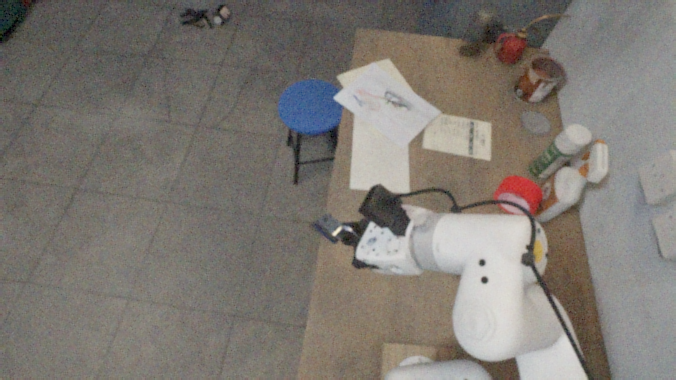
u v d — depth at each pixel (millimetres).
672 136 781
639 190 846
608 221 929
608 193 943
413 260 471
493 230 383
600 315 913
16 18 2475
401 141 1147
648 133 844
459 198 1062
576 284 950
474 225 404
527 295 372
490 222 394
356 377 844
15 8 2458
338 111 1606
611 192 933
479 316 358
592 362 866
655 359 751
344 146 1141
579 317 912
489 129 1178
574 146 932
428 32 1828
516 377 848
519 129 1180
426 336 887
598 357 871
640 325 795
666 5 852
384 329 893
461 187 1079
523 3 1274
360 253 531
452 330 894
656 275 773
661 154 802
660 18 863
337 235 616
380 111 1202
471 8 1320
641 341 788
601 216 957
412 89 1253
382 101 1222
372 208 452
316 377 843
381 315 909
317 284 942
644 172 794
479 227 398
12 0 2430
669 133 790
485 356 352
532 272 369
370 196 462
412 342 880
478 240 390
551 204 948
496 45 1281
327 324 897
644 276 801
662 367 735
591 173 823
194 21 2535
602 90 1024
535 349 378
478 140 1157
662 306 750
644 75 882
